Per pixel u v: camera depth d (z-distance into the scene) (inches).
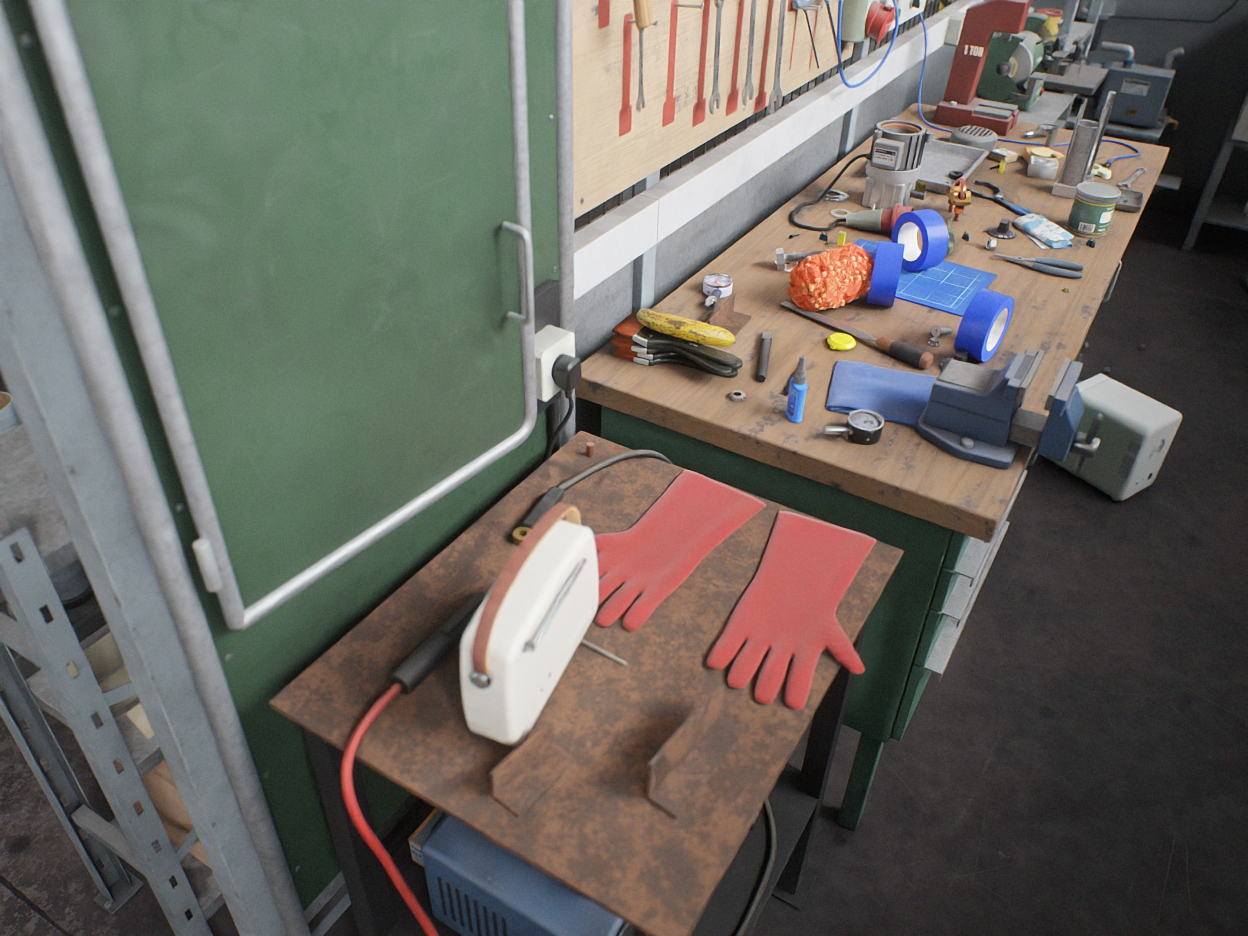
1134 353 138.28
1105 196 81.79
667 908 36.39
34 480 49.33
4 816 75.48
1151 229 174.93
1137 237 171.86
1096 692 87.93
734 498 56.00
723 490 56.56
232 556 40.04
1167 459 117.49
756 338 68.51
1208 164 173.98
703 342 63.33
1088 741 83.53
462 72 39.98
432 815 60.06
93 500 38.31
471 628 39.03
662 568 51.08
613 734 42.74
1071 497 111.03
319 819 53.99
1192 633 94.15
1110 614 95.99
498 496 59.20
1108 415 107.12
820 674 45.78
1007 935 69.63
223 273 34.61
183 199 32.32
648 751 42.05
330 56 34.72
